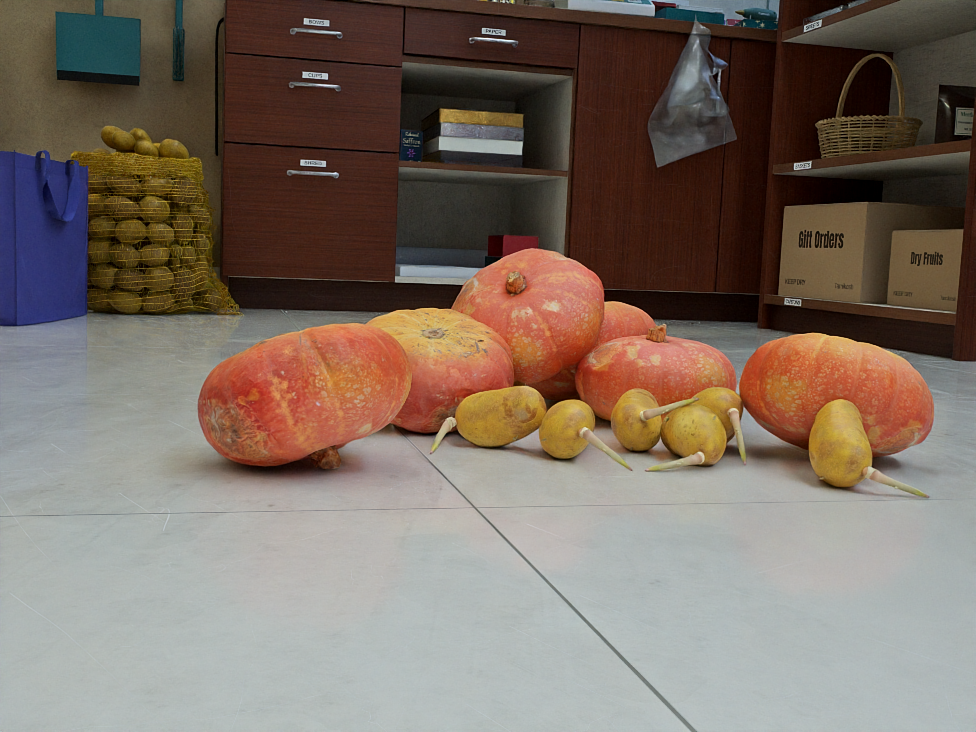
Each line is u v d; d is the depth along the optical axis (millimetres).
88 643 519
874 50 3165
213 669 494
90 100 3523
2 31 3437
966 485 989
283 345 867
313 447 885
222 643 526
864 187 3207
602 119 3254
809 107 3135
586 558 700
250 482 879
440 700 470
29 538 692
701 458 1000
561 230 3321
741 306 3510
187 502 804
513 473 958
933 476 1026
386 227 3134
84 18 3391
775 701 484
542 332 1219
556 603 607
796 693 494
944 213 2800
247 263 3050
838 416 963
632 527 785
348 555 684
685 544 744
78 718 438
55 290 2413
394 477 921
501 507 829
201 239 2773
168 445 1020
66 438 1034
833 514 852
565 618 583
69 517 747
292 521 762
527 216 3681
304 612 575
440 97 3780
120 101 3545
